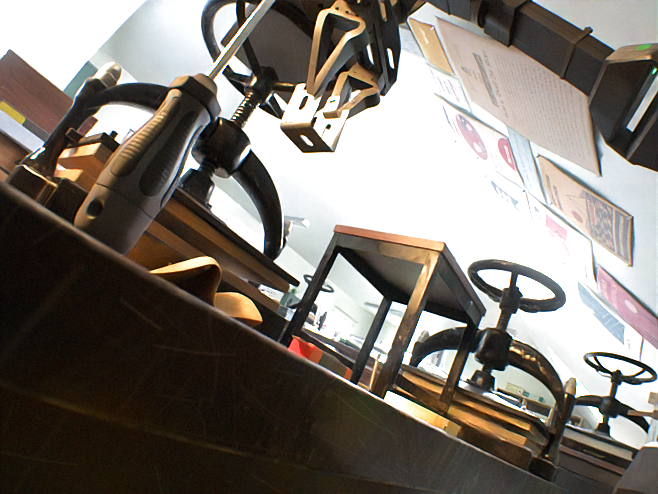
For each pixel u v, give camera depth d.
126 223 0.183
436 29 1.629
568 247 1.995
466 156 2.566
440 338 1.100
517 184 2.105
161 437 0.156
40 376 0.085
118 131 4.688
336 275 8.887
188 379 0.115
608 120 0.324
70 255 0.088
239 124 0.753
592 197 1.418
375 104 0.436
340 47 0.351
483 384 0.966
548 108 1.255
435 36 1.678
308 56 0.756
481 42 1.332
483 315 0.923
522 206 2.236
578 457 1.486
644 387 2.397
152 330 0.105
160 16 3.342
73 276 0.089
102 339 0.095
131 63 4.394
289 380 0.145
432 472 0.252
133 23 3.625
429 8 1.540
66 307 0.088
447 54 1.718
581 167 1.372
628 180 1.155
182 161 0.205
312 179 4.931
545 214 1.997
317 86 0.363
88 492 0.136
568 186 1.538
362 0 0.346
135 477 0.149
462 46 1.494
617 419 4.080
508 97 1.444
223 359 0.123
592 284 2.077
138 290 0.101
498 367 0.987
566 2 0.875
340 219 5.694
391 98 2.971
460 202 3.800
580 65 0.320
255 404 0.135
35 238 0.082
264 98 0.778
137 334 0.102
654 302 1.522
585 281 2.163
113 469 0.142
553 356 5.656
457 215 4.043
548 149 1.463
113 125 4.634
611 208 1.352
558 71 0.346
